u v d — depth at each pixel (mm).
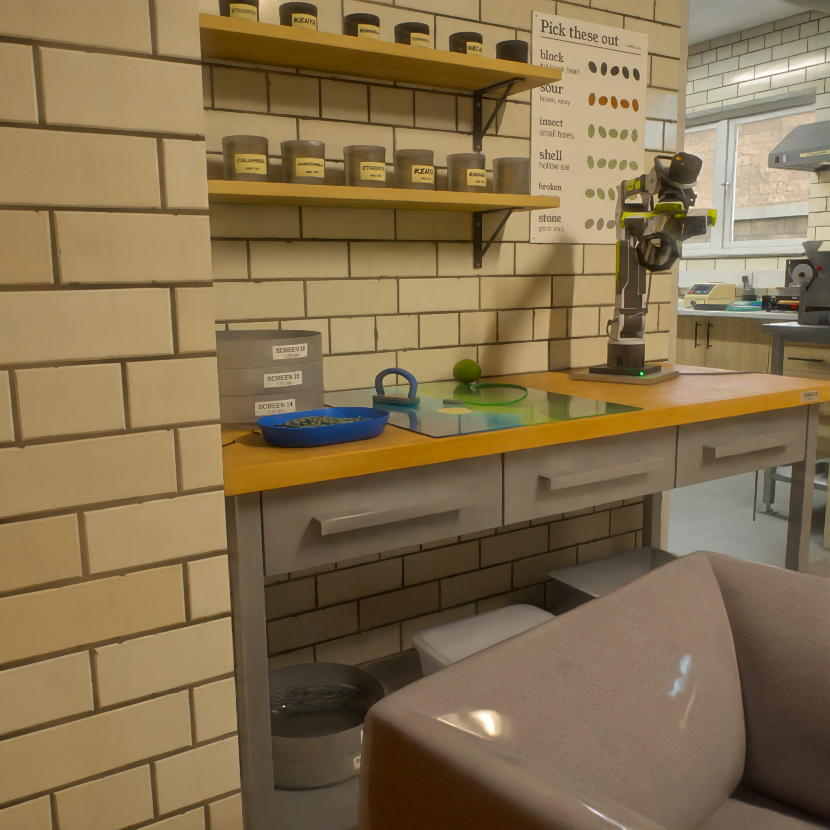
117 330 964
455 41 1823
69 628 982
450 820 727
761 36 5190
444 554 2147
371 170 1721
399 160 1790
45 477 945
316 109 1791
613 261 2323
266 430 1308
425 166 1788
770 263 5300
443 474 1416
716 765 976
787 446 1941
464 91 1984
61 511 959
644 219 1656
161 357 996
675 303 2483
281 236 1789
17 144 882
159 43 945
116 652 1017
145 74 941
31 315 913
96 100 918
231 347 1427
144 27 934
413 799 764
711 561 1227
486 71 1795
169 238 982
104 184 935
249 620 1255
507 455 1486
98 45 911
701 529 3641
